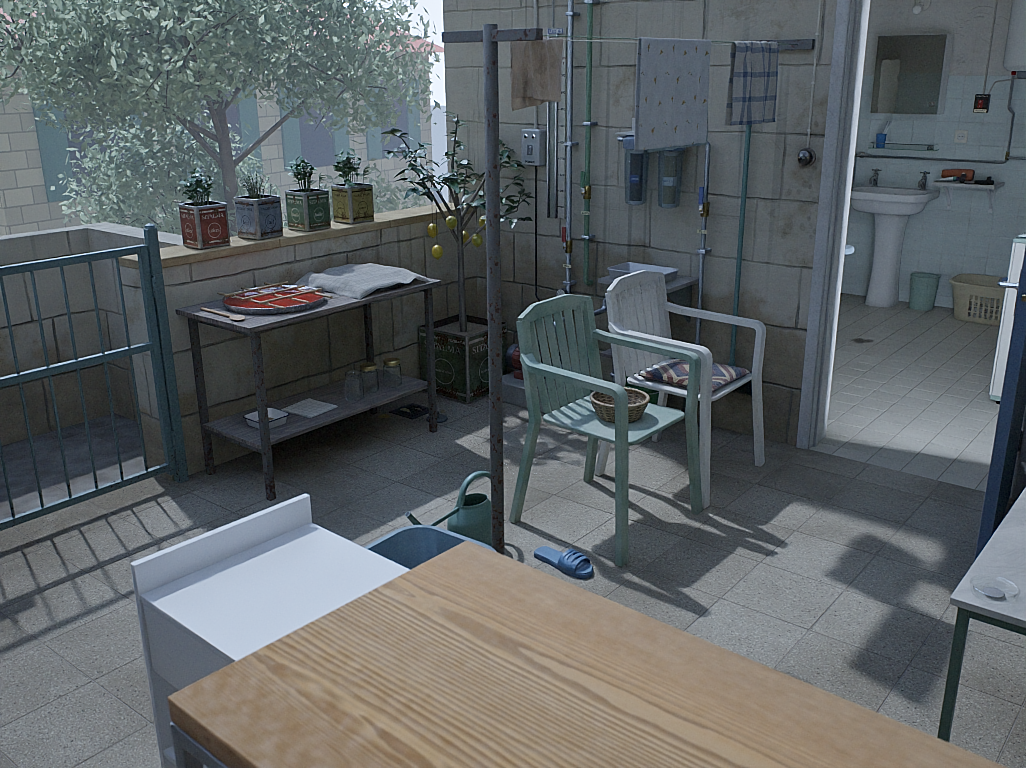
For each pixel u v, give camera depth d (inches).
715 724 40.69
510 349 197.26
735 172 166.48
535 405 137.86
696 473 144.33
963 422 183.18
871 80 267.89
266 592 69.16
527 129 189.58
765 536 139.31
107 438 178.29
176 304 153.65
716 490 154.55
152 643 69.74
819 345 164.94
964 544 136.55
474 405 194.36
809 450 170.36
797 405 170.24
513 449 171.79
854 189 268.10
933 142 261.83
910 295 268.88
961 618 89.58
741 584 126.43
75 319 181.44
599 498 151.99
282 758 38.84
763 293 168.92
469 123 201.14
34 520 145.88
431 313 172.98
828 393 173.34
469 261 207.95
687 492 153.91
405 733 40.26
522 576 52.62
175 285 152.85
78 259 137.84
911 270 274.12
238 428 156.43
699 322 175.96
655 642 46.51
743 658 45.21
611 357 180.21
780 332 168.76
